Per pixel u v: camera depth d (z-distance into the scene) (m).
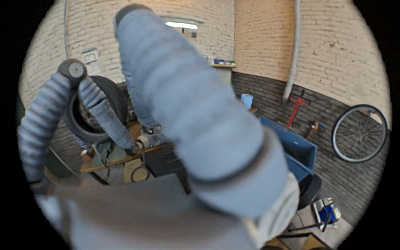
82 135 0.449
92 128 0.612
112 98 0.535
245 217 0.060
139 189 0.119
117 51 0.698
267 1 0.643
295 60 0.726
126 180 0.993
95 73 0.640
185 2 0.765
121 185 0.115
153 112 0.084
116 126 0.297
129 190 0.112
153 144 0.510
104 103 0.243
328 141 0.594
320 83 0.599
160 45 0.075
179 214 0.078
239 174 0.066
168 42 0.079
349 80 0.291
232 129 0.071
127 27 0.081
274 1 0.575
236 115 0.073
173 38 0.088
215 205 0.066
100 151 0.594
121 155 0.612
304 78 0.753
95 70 0.628
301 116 0.902
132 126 1.008
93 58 0.558
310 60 0.616
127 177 1.038
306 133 0.864
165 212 0.090
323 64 0.501
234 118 0.071
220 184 0.067
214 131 0.067
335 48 0.316
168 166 0.942
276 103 1.191
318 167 0.692
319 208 0.442
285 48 0.817
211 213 0.066
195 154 0.074
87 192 0.076
